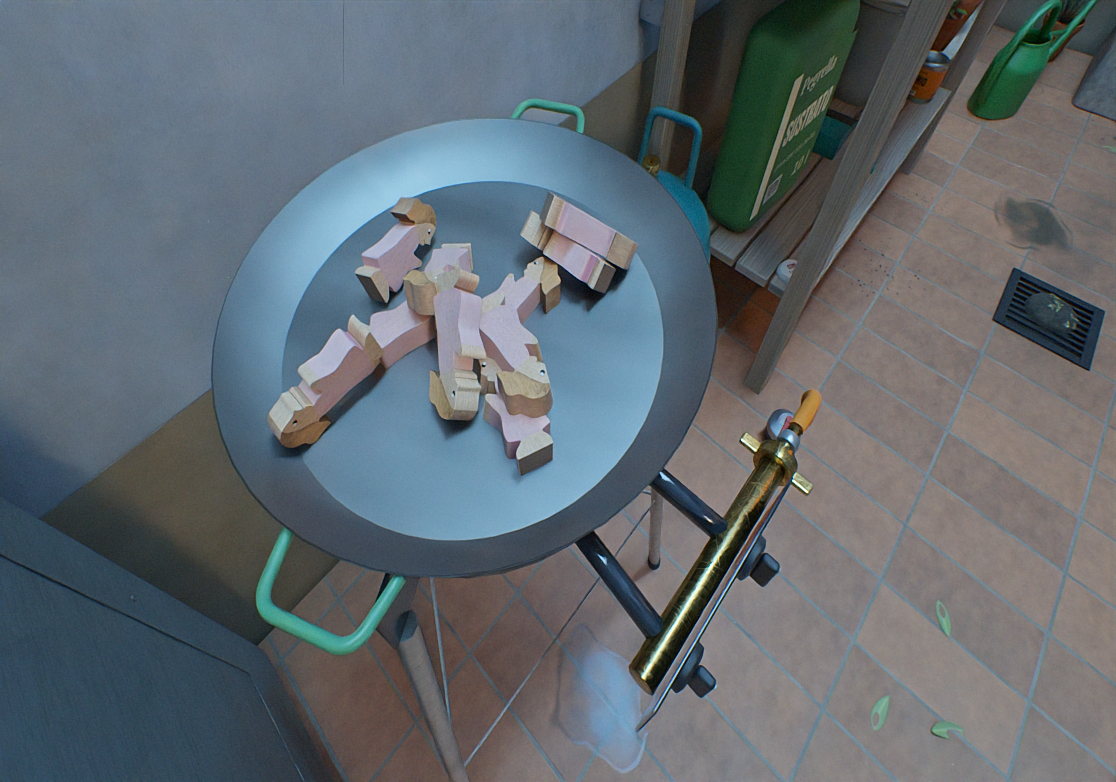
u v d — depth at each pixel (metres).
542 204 0.495
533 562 0.351
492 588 1.048
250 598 0.923
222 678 0.687
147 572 0.727
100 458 0.602
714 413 1.244
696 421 1.234
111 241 0.509
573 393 0.381
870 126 0.791
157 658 0.563
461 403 0.350
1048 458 1.155
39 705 0.368
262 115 0.560
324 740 0.920
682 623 0.348
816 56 0.940
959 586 1.020
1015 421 1.206
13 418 0.516
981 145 1.759
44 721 0.363
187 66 0.489
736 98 1.026
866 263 1.488
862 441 1.192
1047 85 1.937
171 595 0.780
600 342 0.405
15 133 0.423
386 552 0.300
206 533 0.775
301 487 0.335
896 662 0.954
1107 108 1.801
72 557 0.536
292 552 0.953
